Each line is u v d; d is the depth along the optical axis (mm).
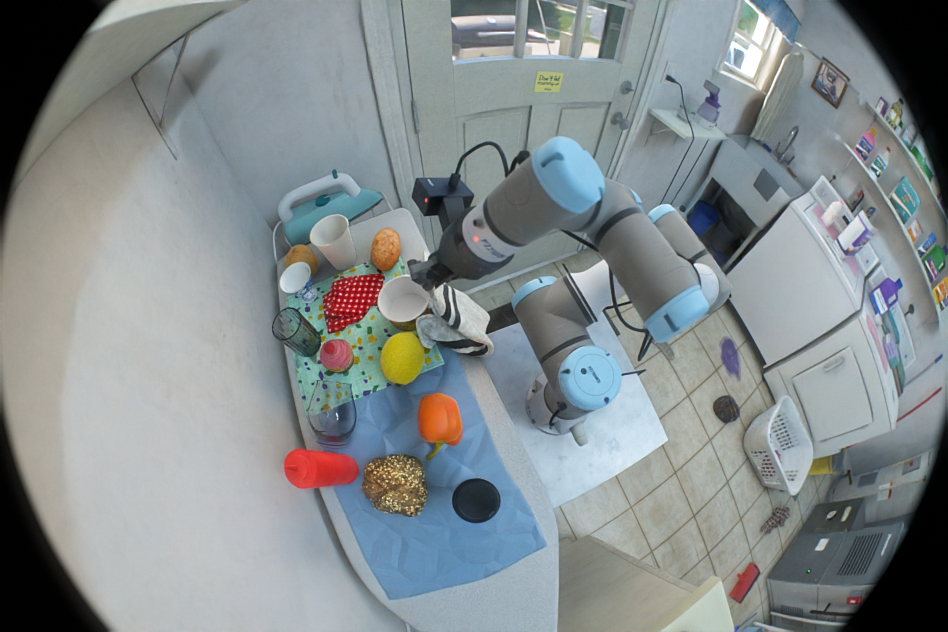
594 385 382
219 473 260
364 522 422
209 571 145
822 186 843
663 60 707
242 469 312
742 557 867
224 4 124
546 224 241
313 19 349
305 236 687
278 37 344
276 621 174
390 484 419
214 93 361
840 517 514
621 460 516
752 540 905
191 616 78
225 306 430
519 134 898
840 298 714
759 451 1130
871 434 451
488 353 557
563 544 1014
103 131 102
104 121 97
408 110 673
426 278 395
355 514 428
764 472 1071
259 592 190
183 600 85
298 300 616
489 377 553
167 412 212
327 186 640
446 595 364
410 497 421
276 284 717
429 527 424
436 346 570
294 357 556
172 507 153
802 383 1023
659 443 525
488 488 365
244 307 504
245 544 229
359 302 602
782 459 1089
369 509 434
